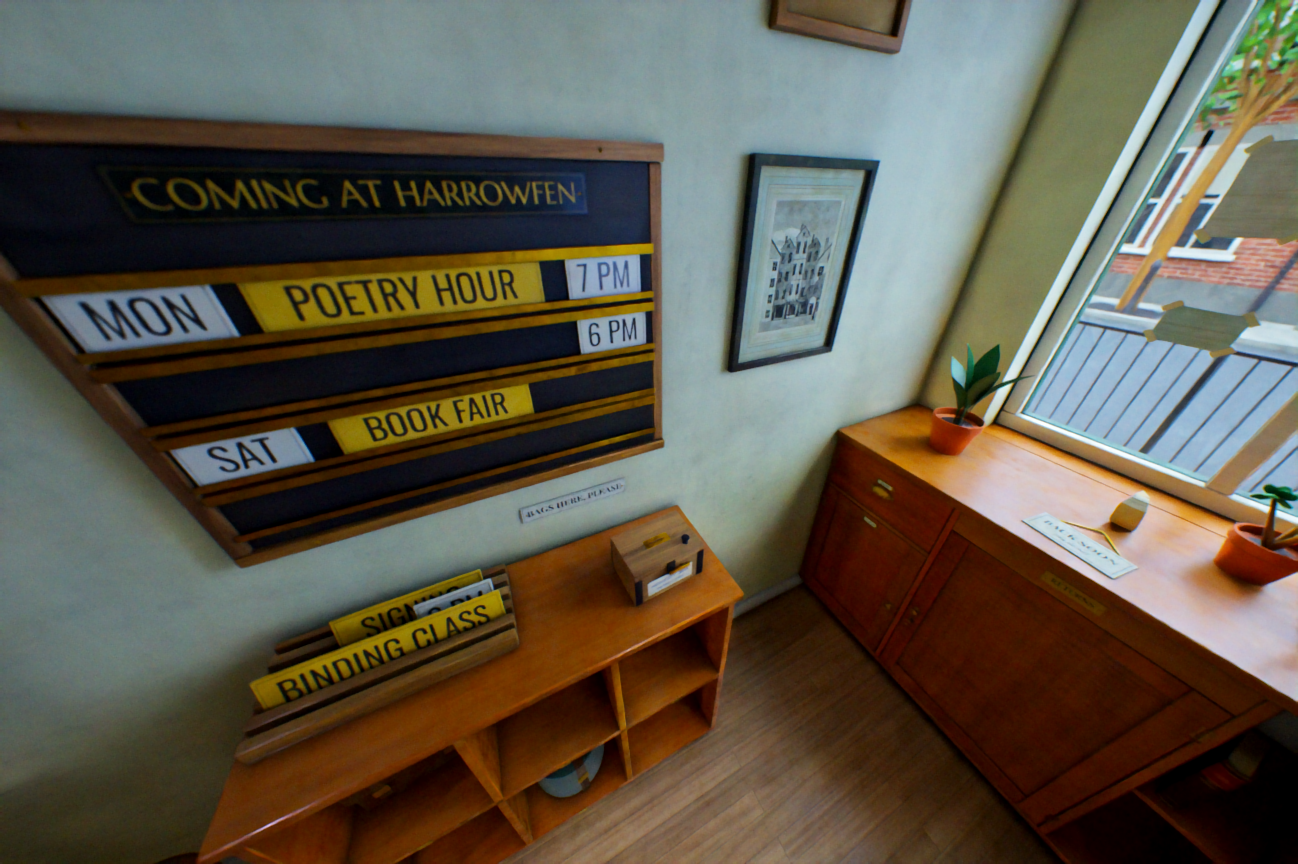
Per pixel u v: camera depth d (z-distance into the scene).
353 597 0.906
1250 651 0.758
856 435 1.446
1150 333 1.136
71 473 0.590
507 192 0.650
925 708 1.446
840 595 1.733
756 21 0.711
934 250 1.244
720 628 1.083
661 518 1.033
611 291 0.806
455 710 0.747
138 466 0.621
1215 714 0.787
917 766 1.367
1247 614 0.824
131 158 0.469
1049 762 1.102
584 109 0.659
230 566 0.754
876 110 0.909
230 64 0.478
